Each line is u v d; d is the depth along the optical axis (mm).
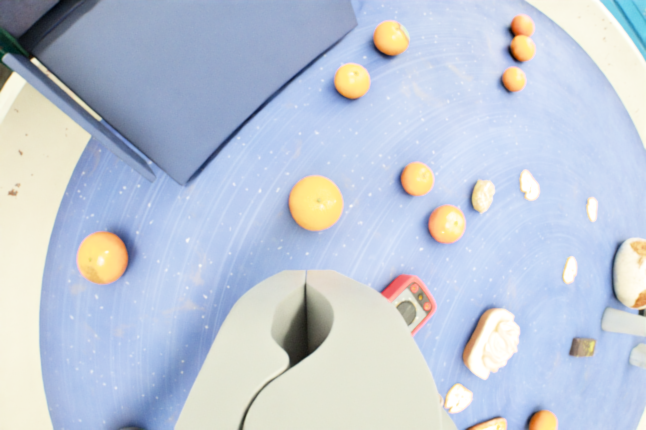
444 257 399
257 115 354
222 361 63
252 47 276
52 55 142
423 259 391
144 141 241
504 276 425
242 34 258
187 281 321
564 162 491
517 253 436
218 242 333
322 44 341
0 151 187
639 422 579
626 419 549
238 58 271
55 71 149
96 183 299
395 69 406
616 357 524
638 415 575
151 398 294
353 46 393
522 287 435
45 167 250
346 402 53
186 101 255
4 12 93
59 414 255
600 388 501
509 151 448
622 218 552
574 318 472
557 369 454
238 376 59
